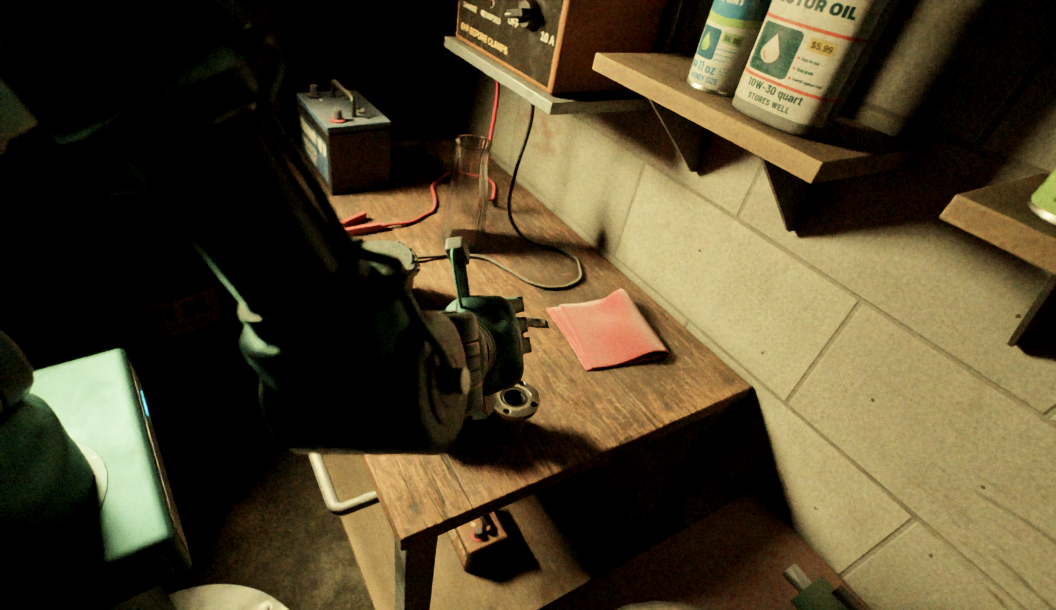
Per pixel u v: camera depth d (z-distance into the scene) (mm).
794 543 787
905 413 631
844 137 542
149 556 511
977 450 574
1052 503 528
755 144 522
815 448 746
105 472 557
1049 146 470
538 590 1125
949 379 582
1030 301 507
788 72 501
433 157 1295
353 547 1143
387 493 594
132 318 1377
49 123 177
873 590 718
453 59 1392
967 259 543
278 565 1258
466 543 1079
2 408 433
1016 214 383
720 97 594
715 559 751
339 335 234
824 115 500
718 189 786
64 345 1460
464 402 315
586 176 1041
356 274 248
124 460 572
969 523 597
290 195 223
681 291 898
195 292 1406
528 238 1039
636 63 665
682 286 894
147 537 513
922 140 552
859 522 714
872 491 688
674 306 920
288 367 237
